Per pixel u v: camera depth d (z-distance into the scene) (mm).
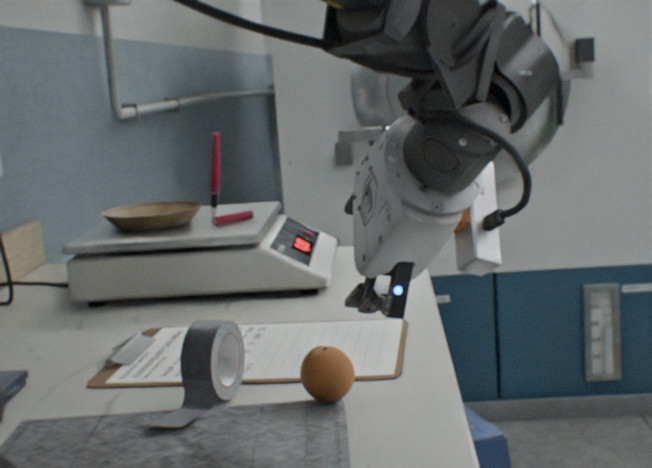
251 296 1342
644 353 3131
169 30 2941
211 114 3588
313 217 3106
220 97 3569
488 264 713
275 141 5521
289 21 2998
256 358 1032
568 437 2987
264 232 1356
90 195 2043
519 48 634
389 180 655
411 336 1088
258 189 4811
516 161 621
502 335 3145
